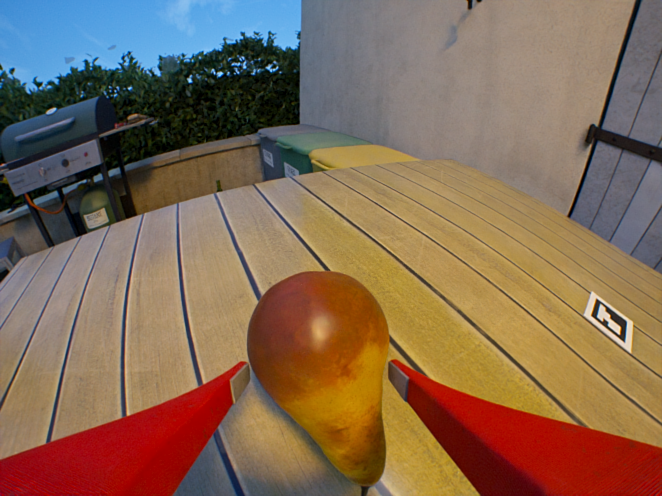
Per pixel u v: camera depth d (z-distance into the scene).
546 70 0.477
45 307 0.201
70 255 0.303
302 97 2.014
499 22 0.524
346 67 1.382
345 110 1.557
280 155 1.522
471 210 0.456
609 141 0.390
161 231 0.369
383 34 1.015
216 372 0.184
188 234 0.362
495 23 0.538
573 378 0.151
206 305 0.247
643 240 0.363
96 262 0.292
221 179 1.838
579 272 0.290
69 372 0.145
